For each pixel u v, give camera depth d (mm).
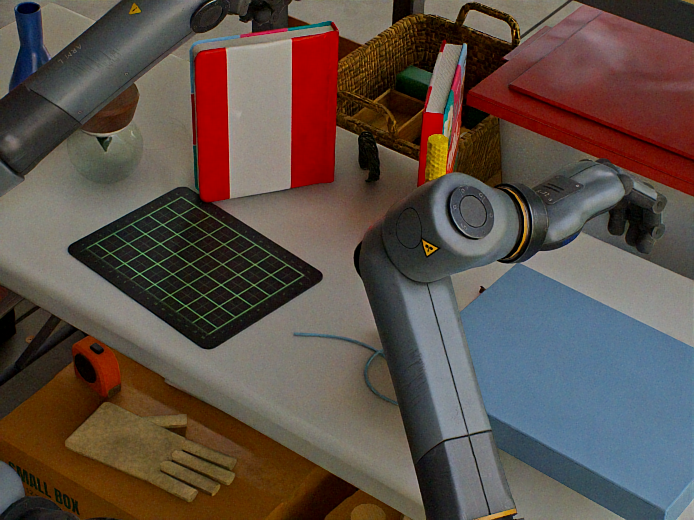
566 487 1382
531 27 3566
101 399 2070
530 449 1287
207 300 1576
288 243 1663
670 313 1586
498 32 3541
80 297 1580
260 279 1607
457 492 1130
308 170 1732
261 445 2009
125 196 1725
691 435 1286
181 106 1881
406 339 1157
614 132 1678
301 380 1487
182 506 1919
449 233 1113
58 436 2012
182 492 1922
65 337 2261
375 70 2086
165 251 1641
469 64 2118
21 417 2039
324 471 2003
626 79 1759
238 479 1959
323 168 1741
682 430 1290
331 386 1481
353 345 1531
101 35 1341
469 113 2063
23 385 2535
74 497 1975
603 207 1211
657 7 1506
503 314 1407
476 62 2109
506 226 1145
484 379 1335
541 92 1730
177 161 1785
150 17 1337
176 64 1962
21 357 2177
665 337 1387
